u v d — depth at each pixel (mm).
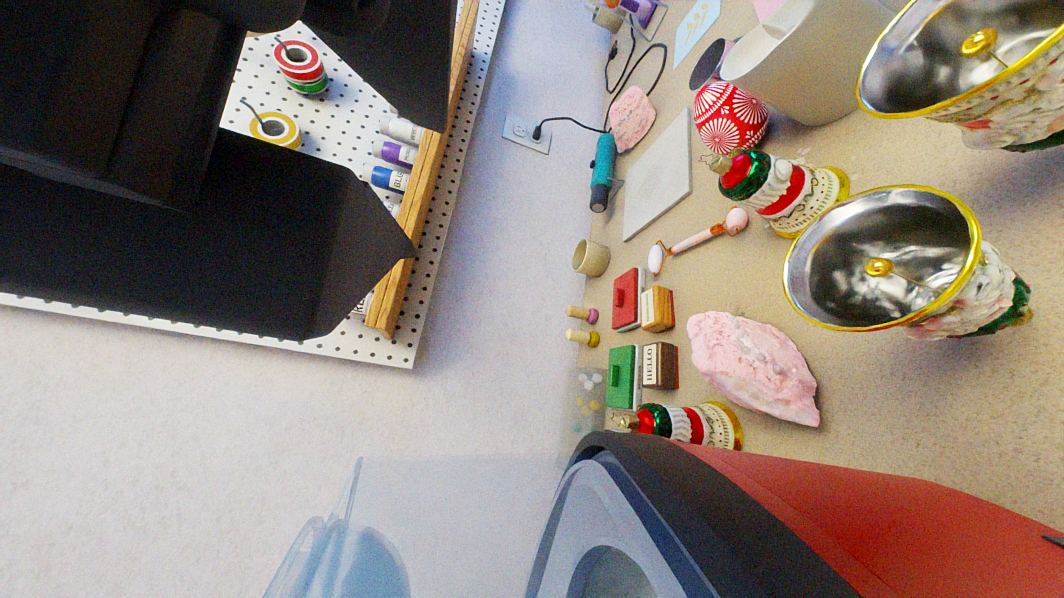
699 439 274
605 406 494
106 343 422
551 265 678
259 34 512
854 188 239
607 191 597
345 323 489
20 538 361
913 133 213
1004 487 151
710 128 317
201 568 402
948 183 192
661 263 433
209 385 447
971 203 181
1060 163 157
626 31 780
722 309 327
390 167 572
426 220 571
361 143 564
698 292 364
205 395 443
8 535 359
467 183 657
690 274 382
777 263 282
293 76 510
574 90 825
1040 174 161
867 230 145
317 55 518
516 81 767
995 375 161
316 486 460
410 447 511
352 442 487
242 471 437
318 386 489
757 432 266
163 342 441
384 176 499
